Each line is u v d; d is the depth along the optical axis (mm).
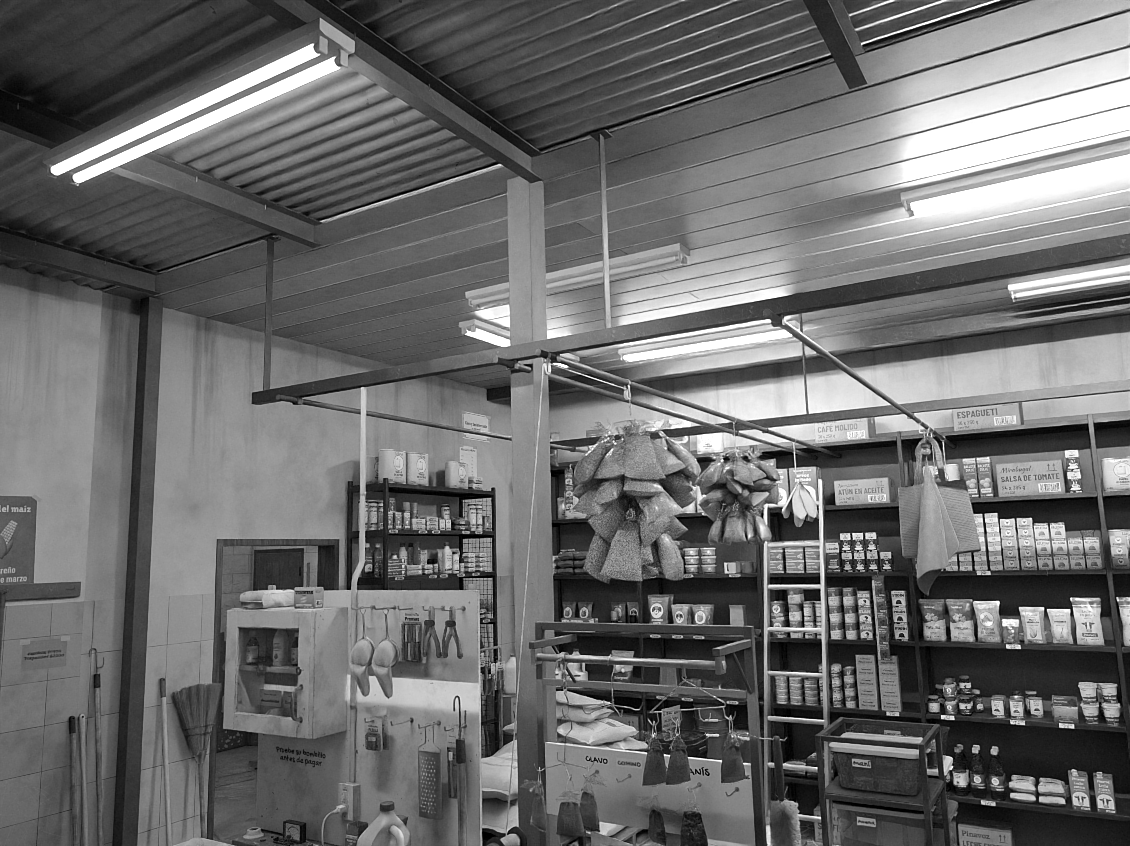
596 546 3132
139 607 4205
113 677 4179
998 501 5547
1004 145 3002
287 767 3220
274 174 3113
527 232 3084
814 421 4549
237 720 3134
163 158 2925
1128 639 4803
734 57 2451
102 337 4314
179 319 4702
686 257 3949
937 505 4372
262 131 2793
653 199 3382
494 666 6146
